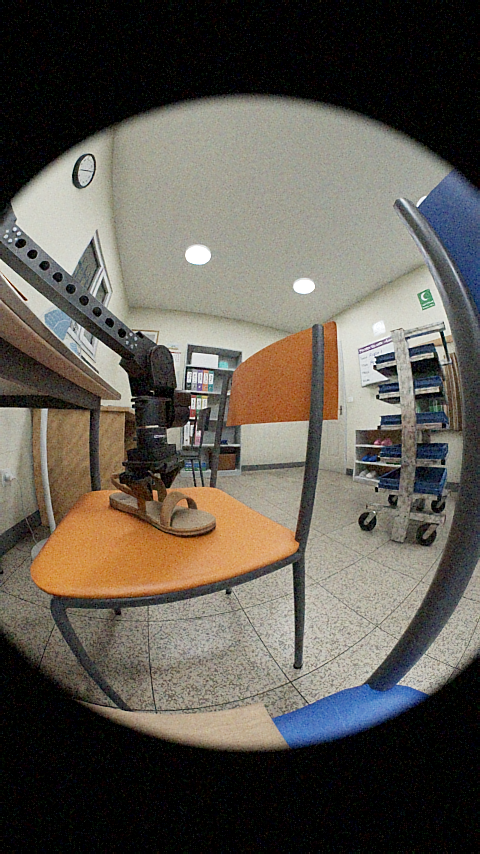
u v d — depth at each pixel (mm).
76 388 335
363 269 1849
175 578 167
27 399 372
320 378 292
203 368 2899
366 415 2553
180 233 1460
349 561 751
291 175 802
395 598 428
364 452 2477
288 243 1658
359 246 1497
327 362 318
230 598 566
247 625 432
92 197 529
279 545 251
